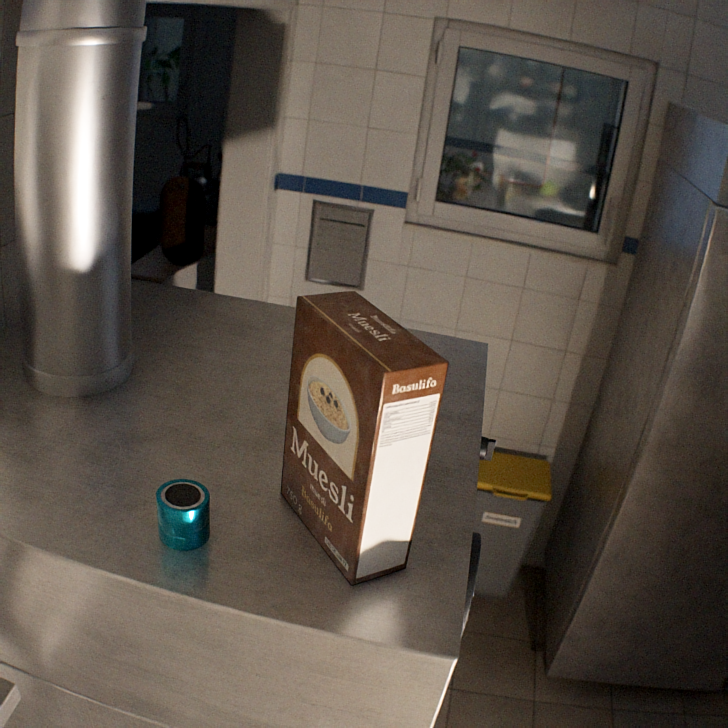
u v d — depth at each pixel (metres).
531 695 2.341
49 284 0.777
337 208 2.453
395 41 2.176
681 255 1.792
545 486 2.537
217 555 0.645
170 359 0.968
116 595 0.609
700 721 2.222
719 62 1.994
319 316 0.612
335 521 0.641
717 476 1.852
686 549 1.975
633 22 2.001
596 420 2.509
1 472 0.694
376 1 2.124
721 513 1.901
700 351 1.708
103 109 0.708
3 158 0.921
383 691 0.602
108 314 0.831
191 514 0.625
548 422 2.681
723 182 1.518
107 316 0.831
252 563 0.643
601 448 2.344
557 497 2.819
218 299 1.170
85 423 0.803
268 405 0.896
